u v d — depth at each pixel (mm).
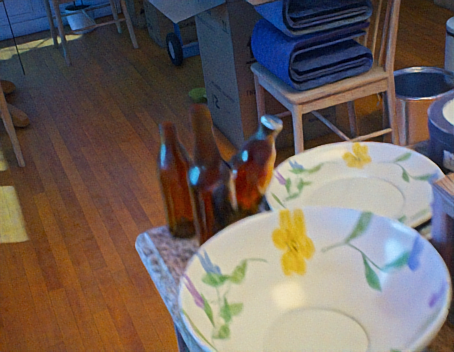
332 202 1198
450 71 3062
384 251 981
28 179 3374
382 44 2799
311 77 2737
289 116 3266
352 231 1010
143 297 2540
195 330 867
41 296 2616
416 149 1357
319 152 1290
